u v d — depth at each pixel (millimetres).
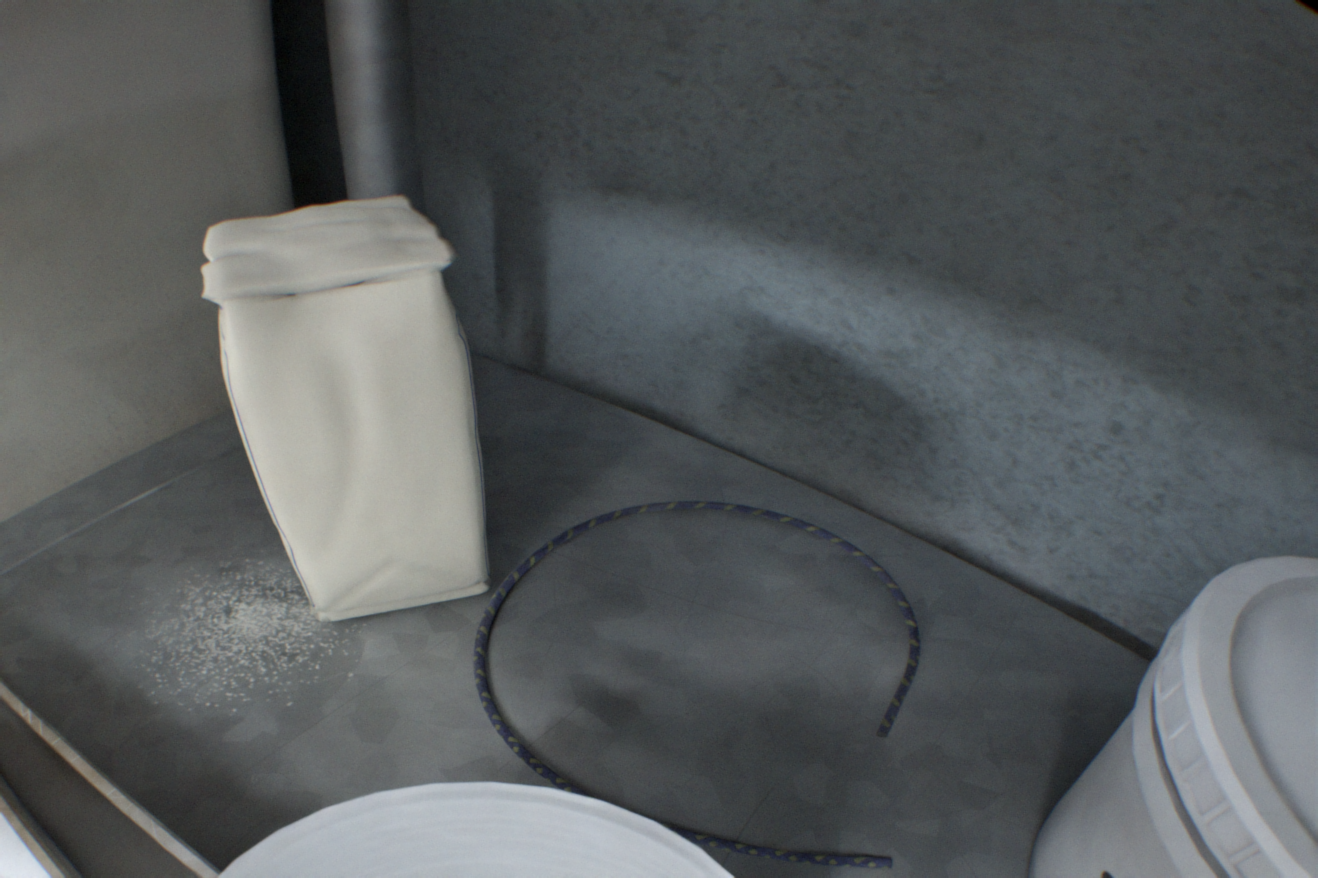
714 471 464
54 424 489
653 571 416
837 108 307
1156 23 162
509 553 424
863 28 252
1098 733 360
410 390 283
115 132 341
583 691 374
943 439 448
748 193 387
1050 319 344
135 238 417
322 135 521
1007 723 363
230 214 446
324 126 511
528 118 415
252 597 408
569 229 484
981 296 358
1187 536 384
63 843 326
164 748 356
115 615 402
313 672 380
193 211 427
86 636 394
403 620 398
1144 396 343
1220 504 356
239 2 294
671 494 451
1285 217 216
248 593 409
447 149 474
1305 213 207
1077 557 446
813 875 322
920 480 482
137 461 481
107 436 527
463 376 286
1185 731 196
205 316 503
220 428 498
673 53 321
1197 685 195
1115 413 362
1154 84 197
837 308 420
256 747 356
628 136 392
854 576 416
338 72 328
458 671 380
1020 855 325
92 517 450
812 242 392
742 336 479
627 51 333
